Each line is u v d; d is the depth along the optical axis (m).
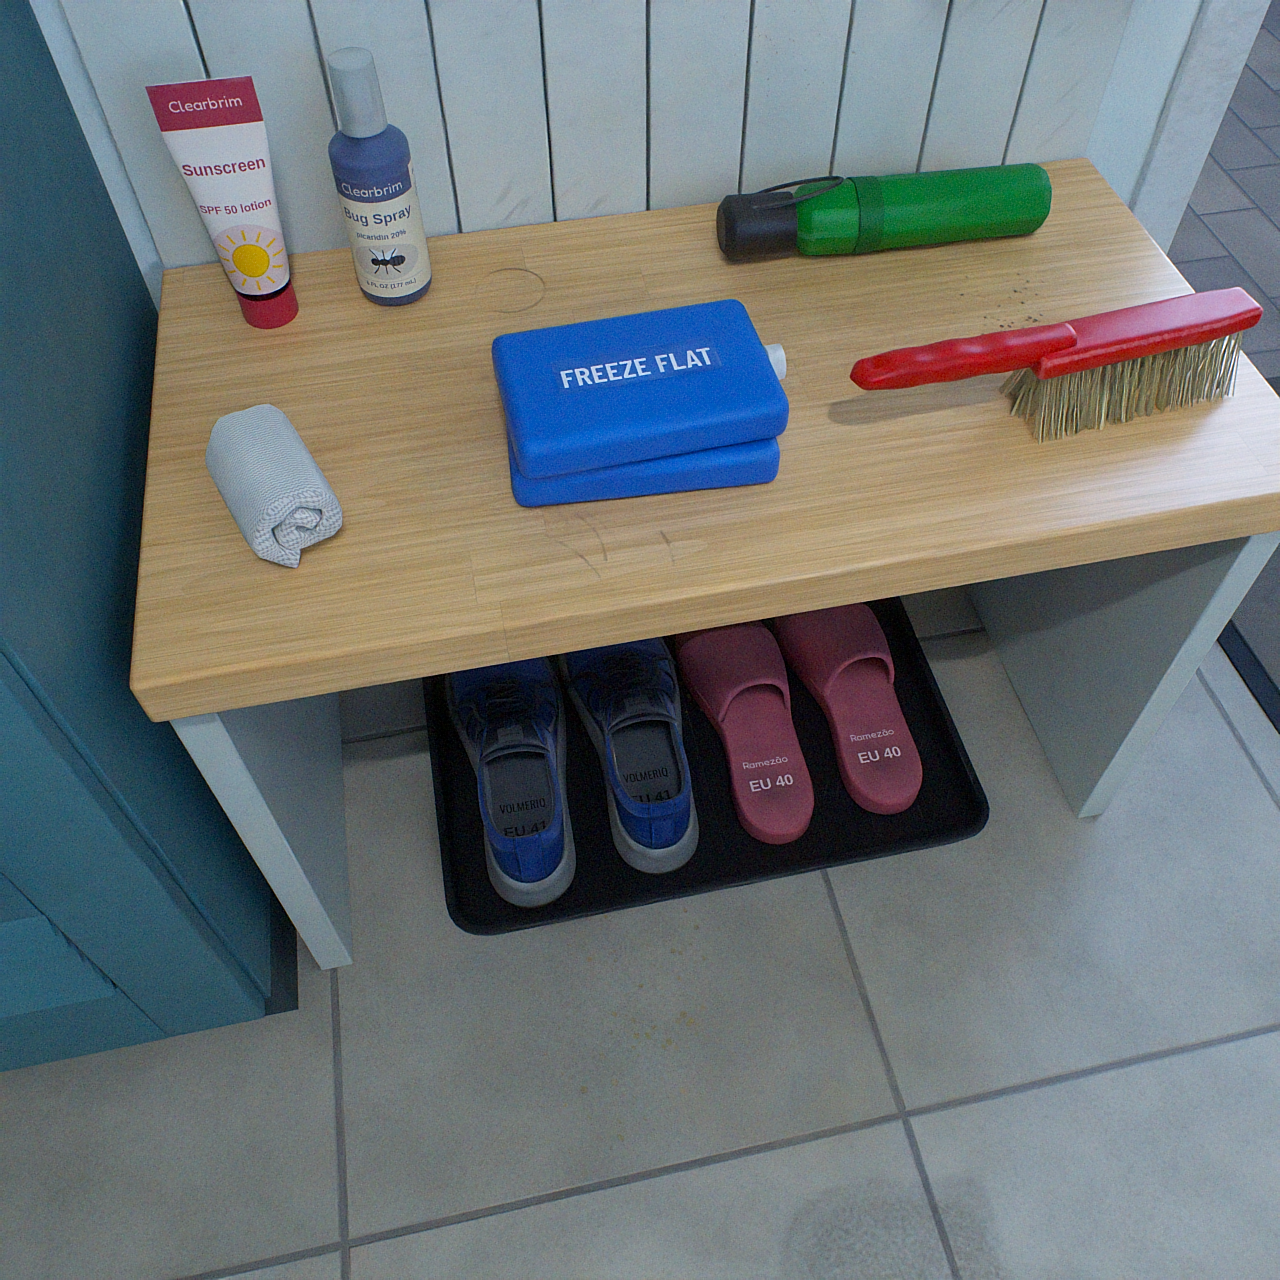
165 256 0.837
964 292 0.824
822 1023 0.968
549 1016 0.971
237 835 0.869
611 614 0.655
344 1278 0.853
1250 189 1.722
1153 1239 0.870
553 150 0.836
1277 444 0.730
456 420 0.743
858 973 0.994
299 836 0.862
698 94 0.826
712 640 1.130
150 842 0.681
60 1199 0.885
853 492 0.704
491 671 1.108
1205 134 0.956
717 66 0.812
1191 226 1.664
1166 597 0.878
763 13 0.790
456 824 1.075
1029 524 0.689
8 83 0.646
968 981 0.990
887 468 0.717
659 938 1.013
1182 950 1.007
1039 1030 0.965
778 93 0.838
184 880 0.725
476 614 0.647
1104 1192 0.889
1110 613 0.963
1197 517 0.703
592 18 0.768
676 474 0.685
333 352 0.783
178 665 0.625
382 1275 0.854
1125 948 1.008
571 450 0.651
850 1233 0.872
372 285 0.797
